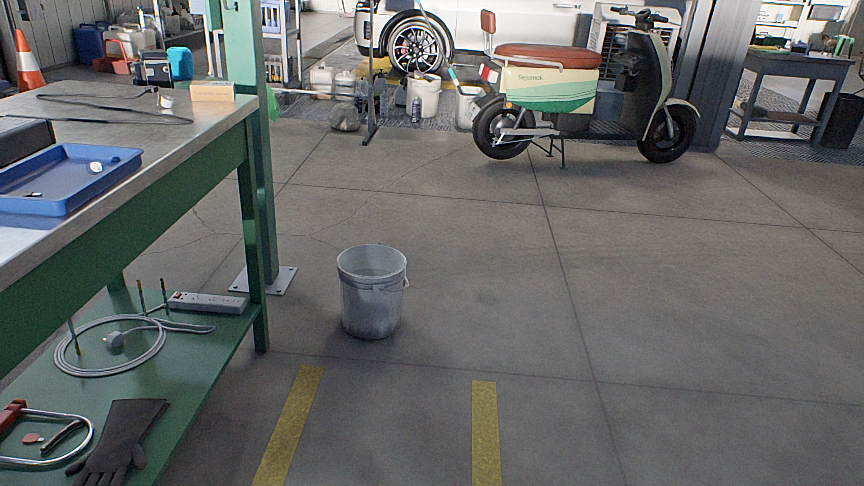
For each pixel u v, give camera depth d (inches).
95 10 232.42
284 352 75.12
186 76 81.65
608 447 64.14
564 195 133.06
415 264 98.74
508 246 107.40
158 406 53.55
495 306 88.56
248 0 69.72
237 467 58.26
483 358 76.86
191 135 47.32
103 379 57.30
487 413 67.59
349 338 78.77
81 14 224.15
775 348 83.62
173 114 52.47
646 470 61.57
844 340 86.75
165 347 62.39
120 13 249.46
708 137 178.21
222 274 91.46
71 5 218.02
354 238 105.99
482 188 133.47
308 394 68.38
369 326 77.55
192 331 64.91
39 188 35.39
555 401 70.28
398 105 196.66
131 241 40.60
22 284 30.40
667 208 130.19
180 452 59.45
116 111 52.07
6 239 29.74
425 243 106.15
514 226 115.65
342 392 69.12
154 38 236.04
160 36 240.25
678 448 64.73
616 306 90.99
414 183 133.34
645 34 138.49
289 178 130.74
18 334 30.43
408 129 173.59
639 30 146.11
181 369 59.41
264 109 78.26
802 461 64.26
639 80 146.84
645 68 140.64
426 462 60.49
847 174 163.20
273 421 64.18
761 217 129.22
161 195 44.26
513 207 124.50
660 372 76.78
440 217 117.11
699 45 168.24
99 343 62.23
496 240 109.33
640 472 61.26
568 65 136.41
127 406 53.14
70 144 40.01
